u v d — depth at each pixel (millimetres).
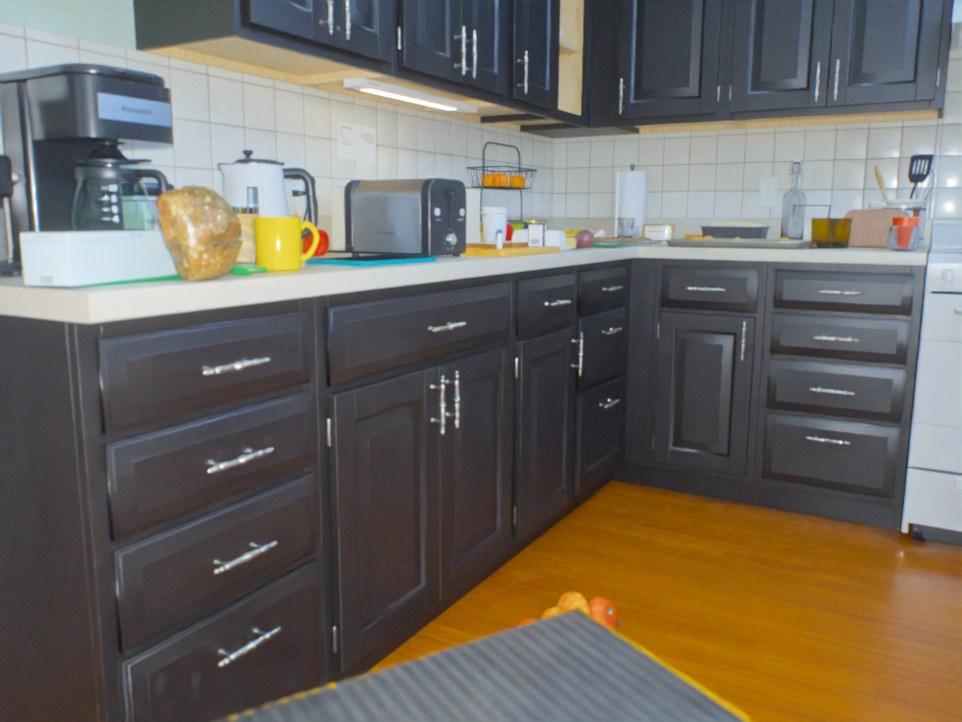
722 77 2900
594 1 3098
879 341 2481
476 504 1969
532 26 2634
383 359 1578
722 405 2760
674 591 2182
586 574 2285
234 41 1744
